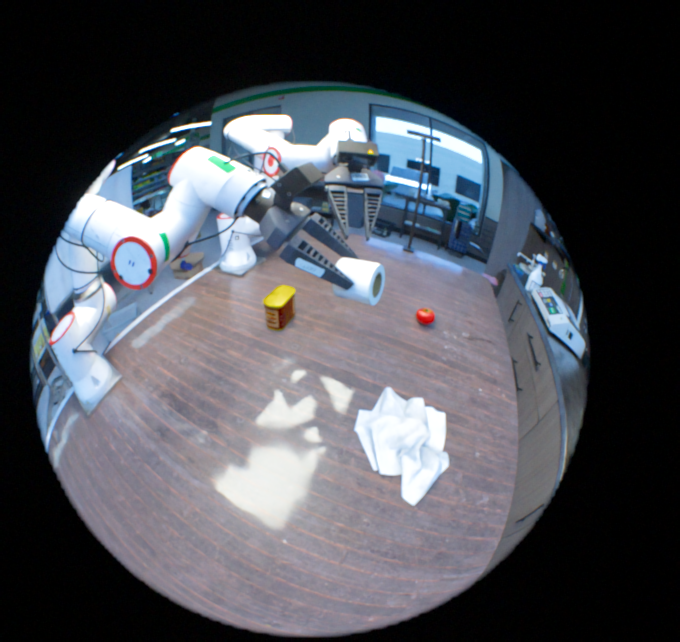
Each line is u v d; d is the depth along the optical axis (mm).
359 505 363
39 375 1225
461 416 479
